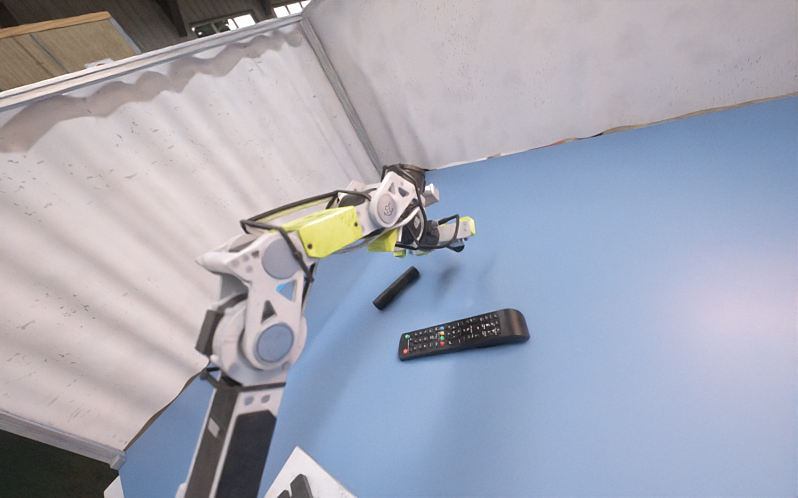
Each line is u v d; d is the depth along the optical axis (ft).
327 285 2.472
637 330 1.133
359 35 2.843
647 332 1.112
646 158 1.904
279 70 2.793
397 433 1.238
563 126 2.541
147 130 2.049
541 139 2.652
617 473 0.859
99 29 7.632
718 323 1.034
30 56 6.758
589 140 2.402
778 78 1.760
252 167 2.636
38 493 2.211
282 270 0.791
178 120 2.198
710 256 1.229
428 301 1.776
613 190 1.808
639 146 2.038
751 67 1.789
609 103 2.279
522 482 0.937
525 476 0.945
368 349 1.689
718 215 1.359
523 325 1.311
